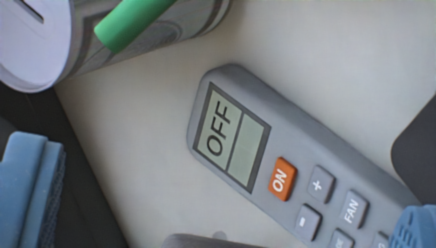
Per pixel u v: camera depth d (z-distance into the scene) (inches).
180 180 27.72
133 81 27.89
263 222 26.32
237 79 24.97
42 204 9.38
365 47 23.25
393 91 23.09
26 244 8.97
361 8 23.07
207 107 25.40
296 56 24.46
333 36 23.70
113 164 29.15
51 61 23.00
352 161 23.58
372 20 22.97
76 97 29.41
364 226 23.44
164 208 28.35
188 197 27.70
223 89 24.97
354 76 23.62
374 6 22.85
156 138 27.88
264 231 26.38
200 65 26.32
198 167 27.21
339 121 24.17
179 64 26.74
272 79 25.05
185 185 27.66
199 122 25.68
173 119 27.34
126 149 28.68
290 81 24.74
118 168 29.06
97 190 29.52
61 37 22.61
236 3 25.15
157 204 28.47
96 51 22.92
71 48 22.25
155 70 27.30
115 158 29.04
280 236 26.10
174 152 27.61
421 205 22.95
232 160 25.30
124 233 29.58
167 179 28.01
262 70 25.17
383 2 22.69
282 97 24.86
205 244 7.51
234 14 25.27
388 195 23.00
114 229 29.42
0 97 28.80
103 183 29.59
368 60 23.29
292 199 24.51
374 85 23.35
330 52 23.85
